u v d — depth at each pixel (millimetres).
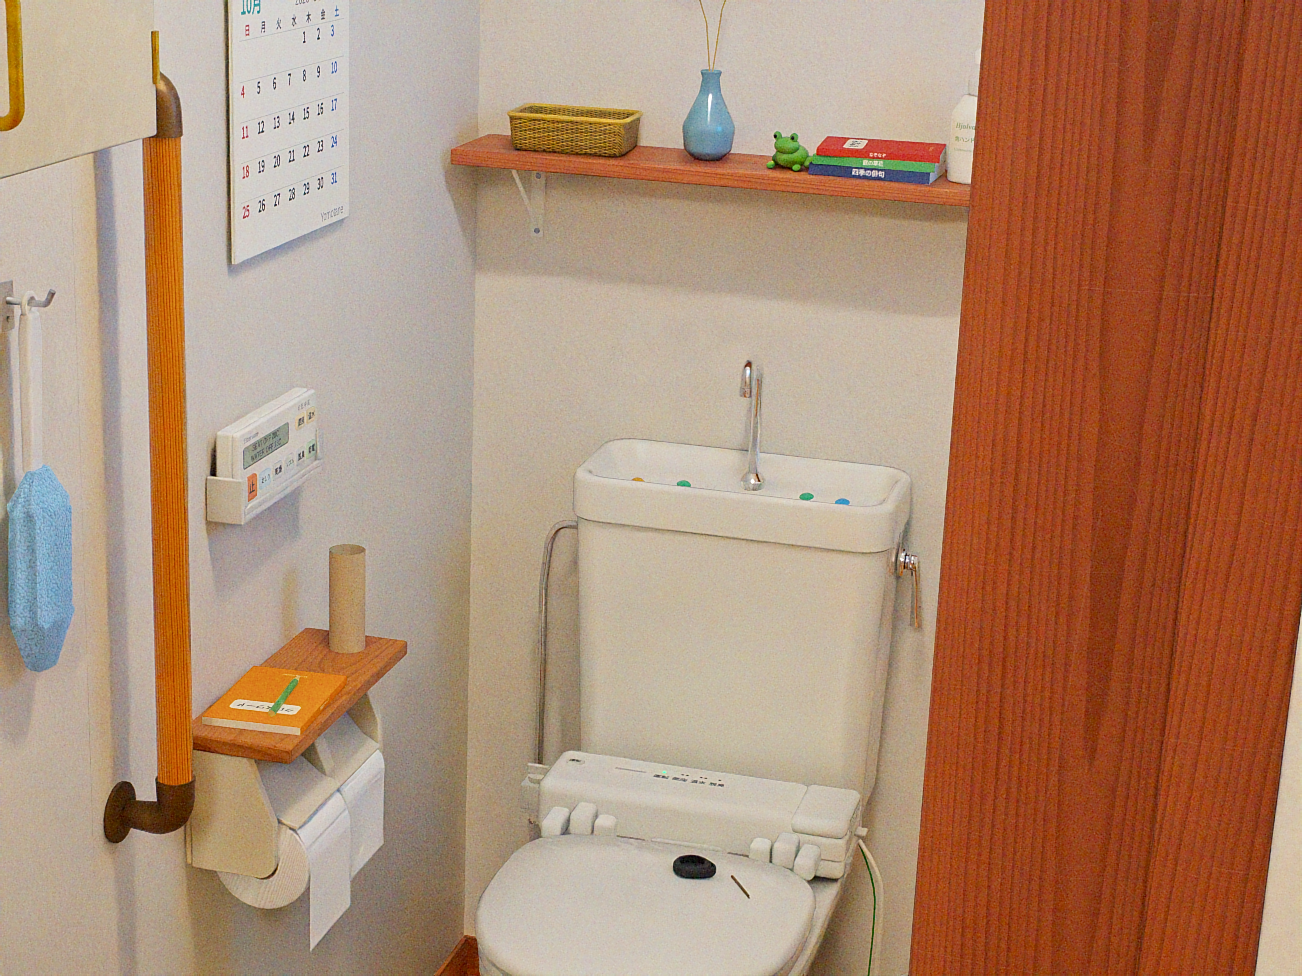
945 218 2929
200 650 2401
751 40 2932
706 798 2887
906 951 3218
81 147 1695
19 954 2098
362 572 2575
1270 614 783
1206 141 803
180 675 2184
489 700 3282
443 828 3248
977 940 907
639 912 2659
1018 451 850
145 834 2324
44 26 1625
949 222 2929
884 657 3007
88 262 2078
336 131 2569
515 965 2552
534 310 3106
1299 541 773
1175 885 818
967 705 882
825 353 3017
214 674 2442
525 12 2999
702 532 2908
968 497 860
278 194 2437
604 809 2908
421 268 2910
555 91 3017
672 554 2934
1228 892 813
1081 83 809
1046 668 870
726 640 2950
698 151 2887
